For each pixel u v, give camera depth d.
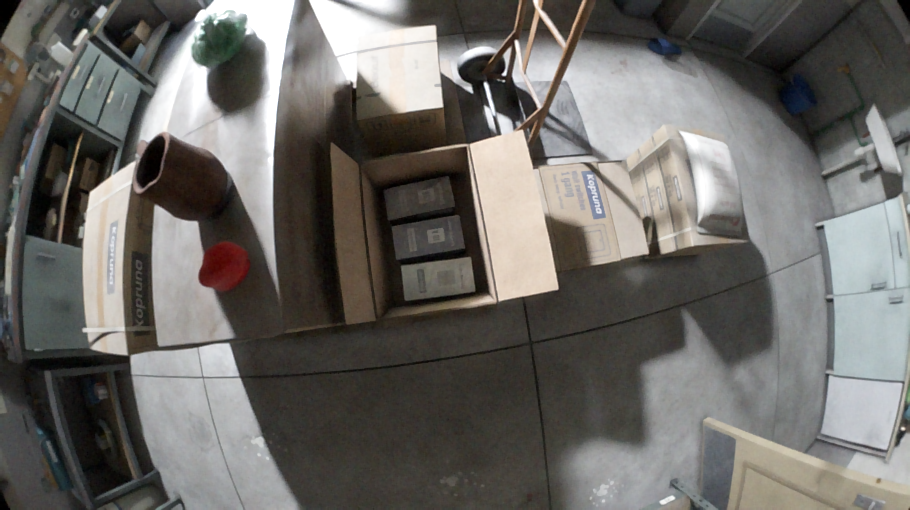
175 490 0.980
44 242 0.511
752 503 0.607
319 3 1.315
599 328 1.106
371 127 0.864
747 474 0.688
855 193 0.899
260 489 1.014
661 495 1.005
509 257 0.768
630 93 1.228
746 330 1.093
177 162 0.326
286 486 1.021
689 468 1.018
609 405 1.068
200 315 0.450
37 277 0.451
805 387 1.037
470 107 1.209
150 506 0.816
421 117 0.844
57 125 0.524
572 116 1.200
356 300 0.685
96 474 0.667
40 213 0.601
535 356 1.094
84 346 0.730
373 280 0.787
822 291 1.108
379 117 0.820
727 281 1.122
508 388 1.081
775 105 1.265
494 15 1.282
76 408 0.732
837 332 0.954
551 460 1.044
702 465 1.001
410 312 0.816
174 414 1.045
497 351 1.097
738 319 1.100
